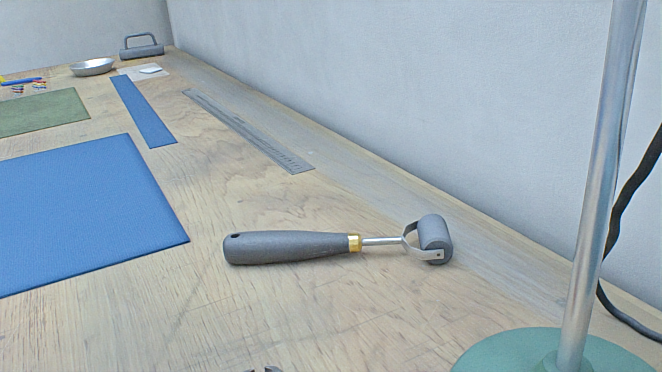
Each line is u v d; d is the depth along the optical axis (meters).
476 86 0.503
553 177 0.447
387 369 0.335
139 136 0.816
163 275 0.455
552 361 0.274
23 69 1.536
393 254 0.456
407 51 0.587
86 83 1.221
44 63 1.556
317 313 0.392
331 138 0.734
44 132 0.885
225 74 1.168
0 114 1.024
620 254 0.405
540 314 0.369
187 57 1.405
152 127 0.849
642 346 0.331
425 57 0.561
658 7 0.329
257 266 0.456
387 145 0.679
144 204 0.582
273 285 0.429
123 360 0.361
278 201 0.568
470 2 0.480
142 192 0.613
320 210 0.541
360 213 0.528
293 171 0.636
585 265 0.240
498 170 0.506
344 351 0.353
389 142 0.672
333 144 0.712
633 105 0.364
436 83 0.556
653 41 0.338
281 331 0.377
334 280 0.428
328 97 0.795
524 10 0.427
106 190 0.627
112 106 1.001
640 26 0.196
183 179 0.645
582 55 0.390
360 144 0.743
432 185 0.612
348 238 0.447
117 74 1.283
